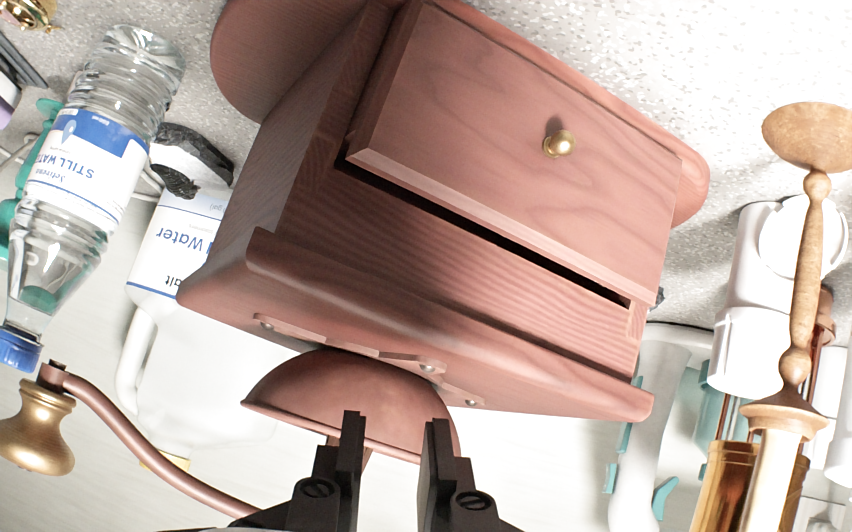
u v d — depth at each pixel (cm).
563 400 32.5
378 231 29.0
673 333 64.5
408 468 74.9
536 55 32.1
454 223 46.3
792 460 26.1
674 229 46.2
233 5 33.5
